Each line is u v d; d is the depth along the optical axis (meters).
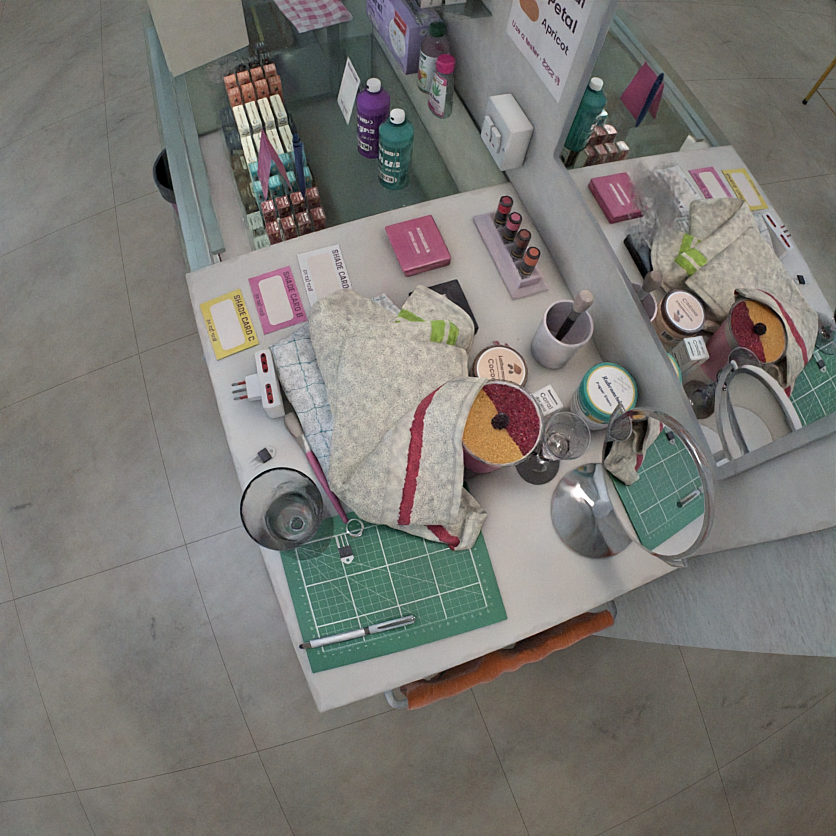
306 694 1.513
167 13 0.790
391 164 0.809
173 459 1.664
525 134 0.754
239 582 1.584
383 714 1.511
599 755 1.501
